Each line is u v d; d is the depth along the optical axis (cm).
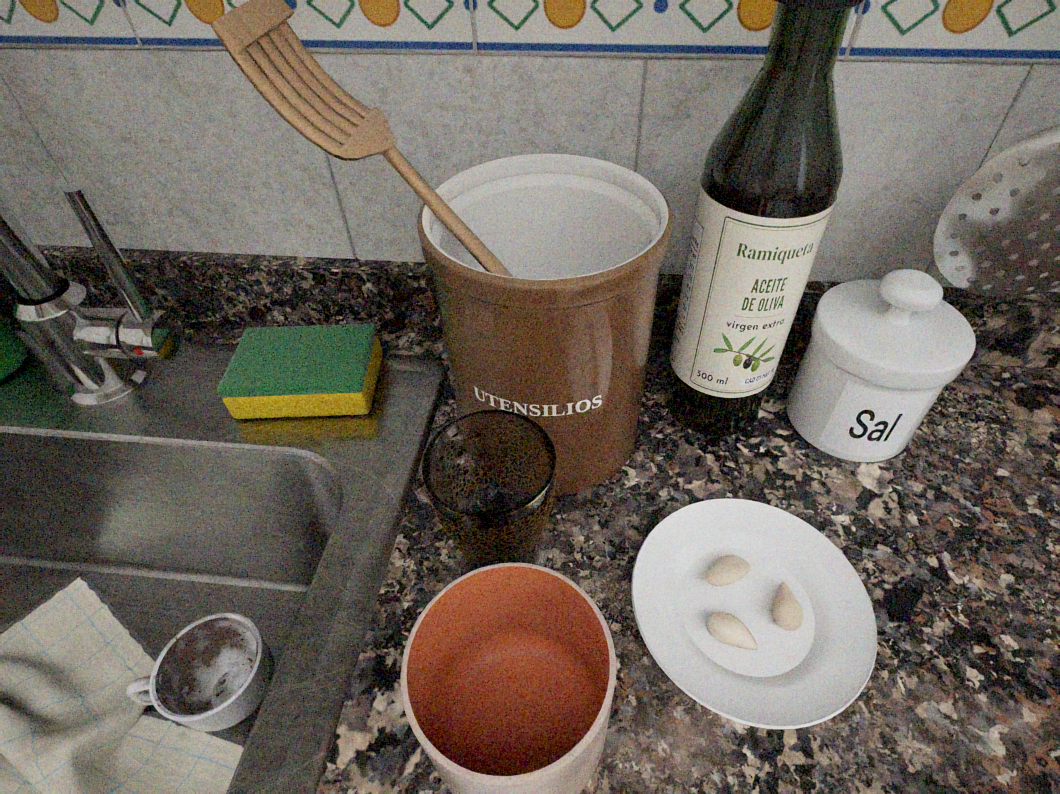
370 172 39.6
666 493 36.9
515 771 26.7
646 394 42.8
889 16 30.3
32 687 43.7
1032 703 28.3
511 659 30.1
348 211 41.9
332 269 44.1
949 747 27.1
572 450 33.7
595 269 37.2
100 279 47.2
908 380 32.5
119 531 48.8
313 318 47.8
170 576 52.1
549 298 25.5
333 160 39.3
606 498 36.8
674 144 36.2
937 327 34.1
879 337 33.6
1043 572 32.9
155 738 43.2
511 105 35.6
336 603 32.1
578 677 29.2
